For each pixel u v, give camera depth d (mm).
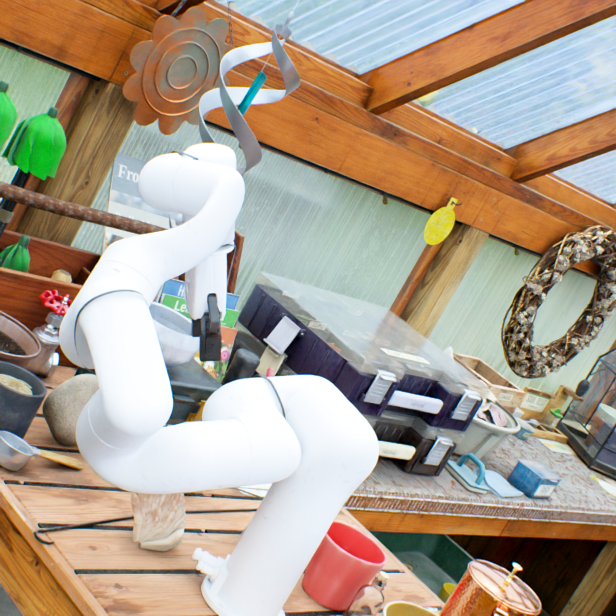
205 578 1674
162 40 2079
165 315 2009
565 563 4154
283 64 1943
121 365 1421
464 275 3145
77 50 2078
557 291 3617
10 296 1988
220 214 1605
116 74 2153
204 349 1795
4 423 1728
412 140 2745
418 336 2735
